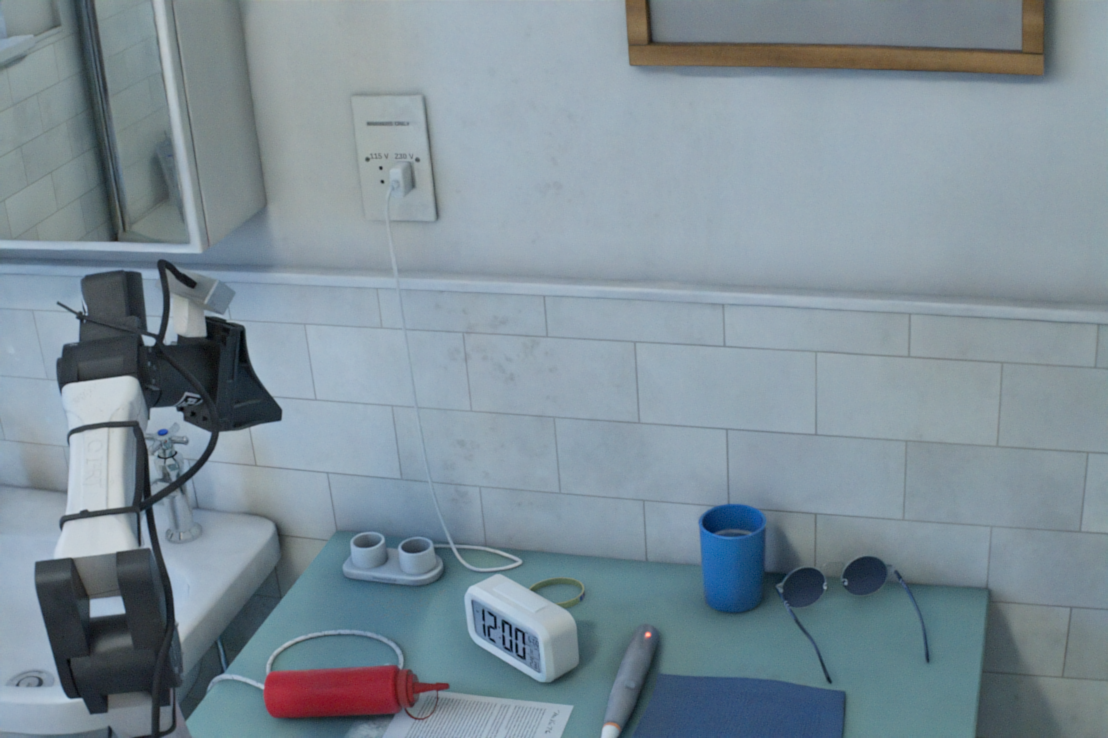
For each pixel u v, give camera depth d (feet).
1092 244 4.945
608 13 5.133
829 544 5.660
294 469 6.272
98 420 3.943
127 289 4.377
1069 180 4.880
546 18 5.207
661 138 5.268
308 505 6.330
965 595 5.493
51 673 6.218
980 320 5.110
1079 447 5.187
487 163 5.508
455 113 5.462
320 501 6.301
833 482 5.545
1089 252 4.960
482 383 5.821
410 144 5.537
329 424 6.120
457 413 5.912
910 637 5.295
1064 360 5.073
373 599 5.823
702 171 5.273
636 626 5.523
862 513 5.562
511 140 5.442
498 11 5.248
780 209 5.245
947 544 5.508
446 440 5.981
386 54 5.444
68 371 4.063
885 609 5.468
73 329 6.328
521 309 5.636
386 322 5.836
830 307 5.249
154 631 3.665
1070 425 5.164
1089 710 5.618
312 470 6.245
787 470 5.582
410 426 6.004
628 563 5.915
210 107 5.391
